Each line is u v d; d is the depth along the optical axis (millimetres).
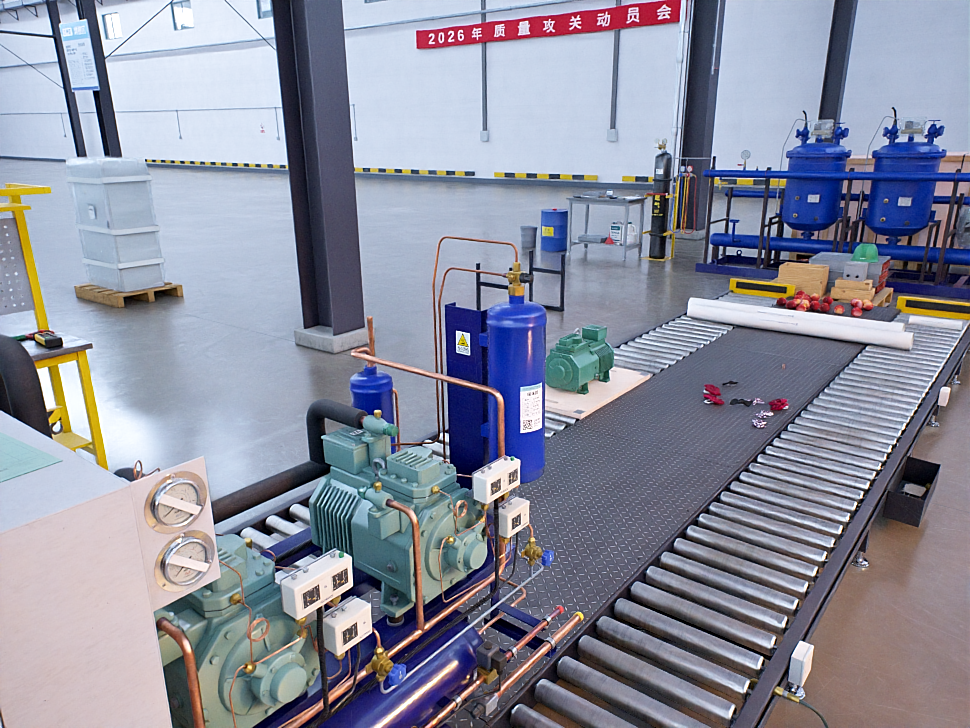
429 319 6881
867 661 2462
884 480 3121
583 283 8370
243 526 2818
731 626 2223
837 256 6779
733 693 2000
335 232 5704
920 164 7421
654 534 2710
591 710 1904
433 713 1622
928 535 3198
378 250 10834
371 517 1574
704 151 11051
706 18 10689
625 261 9687
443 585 1692
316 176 5771
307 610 1241
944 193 8335
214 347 6074
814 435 3602
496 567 1696
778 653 2115
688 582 2424
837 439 3542
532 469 1771
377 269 9368
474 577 1863
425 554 1615
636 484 3087
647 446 3450
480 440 1866
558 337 6235
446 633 1734
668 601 2340
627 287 8128
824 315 5321
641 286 8168
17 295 3698
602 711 1900
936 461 3884
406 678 1608
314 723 1328
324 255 5955
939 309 5759
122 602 1005
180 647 1152
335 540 1762
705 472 3187
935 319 5403
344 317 5936
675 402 3994
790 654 2111
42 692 947
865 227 8891
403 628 1679
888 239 7910
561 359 3983
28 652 923
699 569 2503
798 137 8230
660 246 9733
